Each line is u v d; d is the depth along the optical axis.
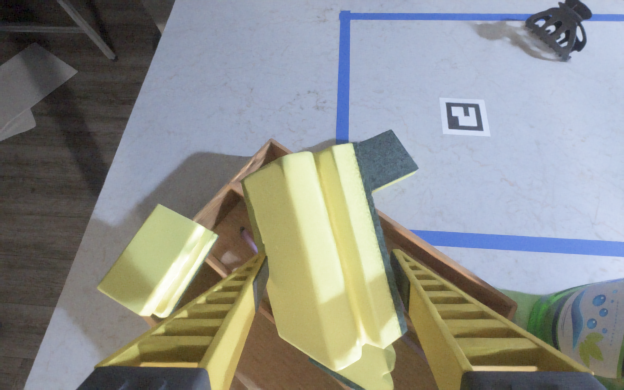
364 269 0.120
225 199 0.347
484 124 0.426
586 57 0.471
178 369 0.074
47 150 1.347
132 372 0.074
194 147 0.429
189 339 0.086
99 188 1.254
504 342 0.081
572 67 0.464
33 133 1.391
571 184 0.382
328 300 0.114
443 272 0.322
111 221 0.386
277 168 0.118
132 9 1.749
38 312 1.054
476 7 0.531
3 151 1.355
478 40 0.497
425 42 0.499
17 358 0.995
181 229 0.272
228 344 0.090
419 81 0.464
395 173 0.354
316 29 0.523
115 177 0.413
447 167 0.399
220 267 0.308
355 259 0.122
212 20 0.545
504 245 0.353
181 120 0.451
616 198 0.372
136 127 0.448
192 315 0.101
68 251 1.144
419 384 0.292
